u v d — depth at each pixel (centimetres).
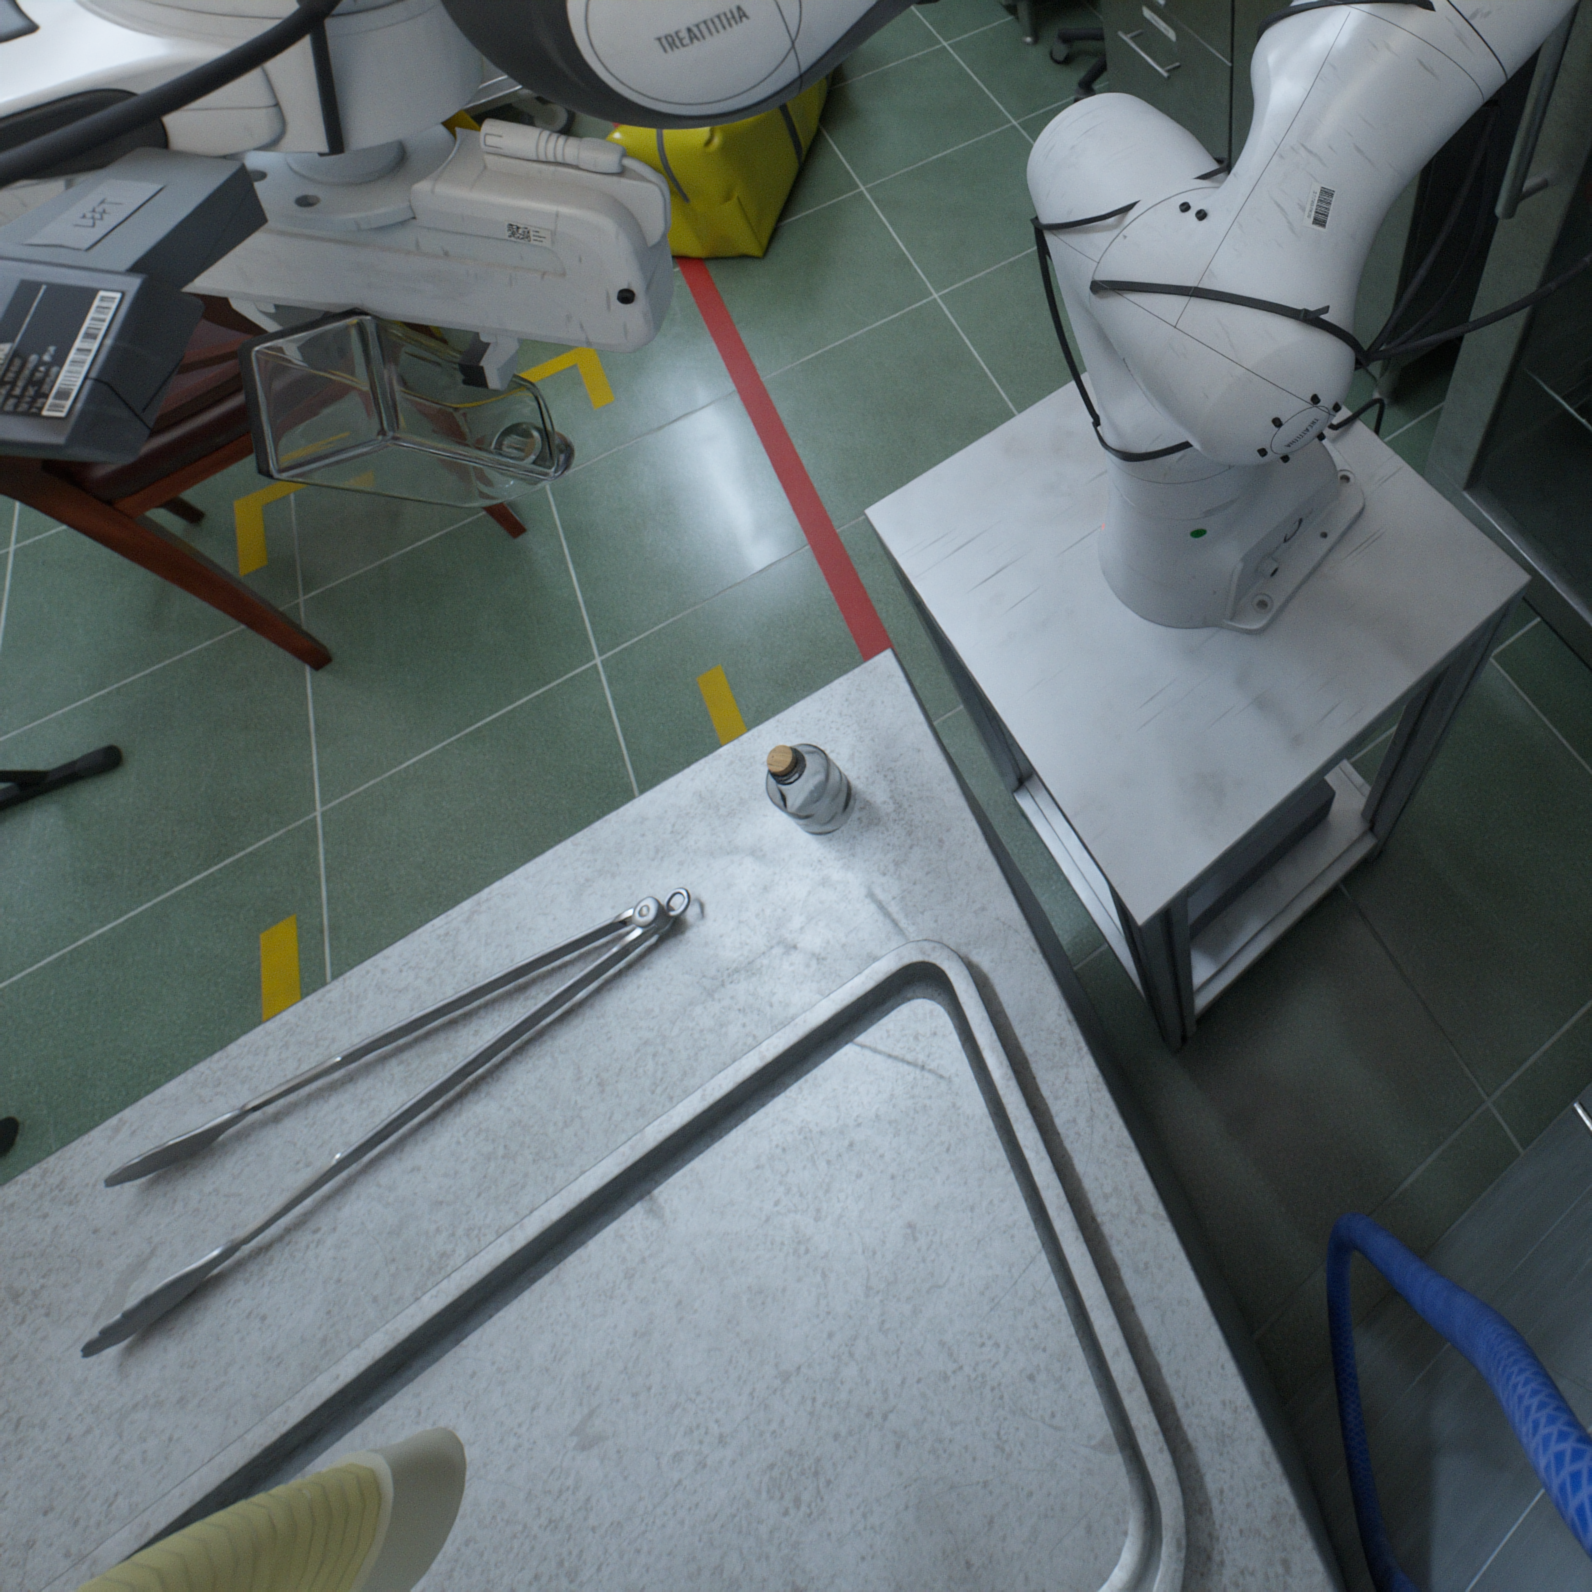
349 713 164.2
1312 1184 122.5
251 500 190.9
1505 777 150.8
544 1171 56.5
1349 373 52.1
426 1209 55.9
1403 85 50.3
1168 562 74.4
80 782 159.8
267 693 167.0
